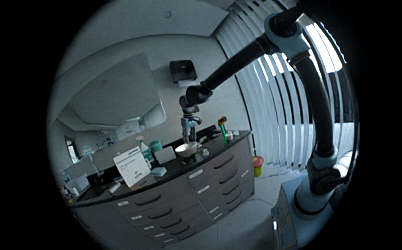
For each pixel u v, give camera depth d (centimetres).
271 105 98.4
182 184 49.2
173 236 41.7
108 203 25.2
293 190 26.8
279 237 16.4
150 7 33.3
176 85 97.6
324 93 8.7
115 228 20.9
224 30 99.0
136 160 47.8
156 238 34.7
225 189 64.2
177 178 48.1
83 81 40.1
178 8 48.1
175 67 85.3
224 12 63.4
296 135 73.5
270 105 98.6
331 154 8.4
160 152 65.4
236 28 81.0
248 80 113.5
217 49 126.8
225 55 133.4
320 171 10.7
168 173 48.1
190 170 49.7
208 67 117.1
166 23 67.2
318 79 8.8
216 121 120.4
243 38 84.1
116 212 26.4
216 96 121.3
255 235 36.6
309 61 8.9
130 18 34.4
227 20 78.4
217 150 60.1
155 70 85.8
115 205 27.5
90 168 46.8
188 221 49.0
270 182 90.6
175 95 97.3
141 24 51.3
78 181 24.1
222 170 62.4
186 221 48.2
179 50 97.6
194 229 50.6
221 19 78.1
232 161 66.7
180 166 53.4
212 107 118.1
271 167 115.7
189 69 92.4
